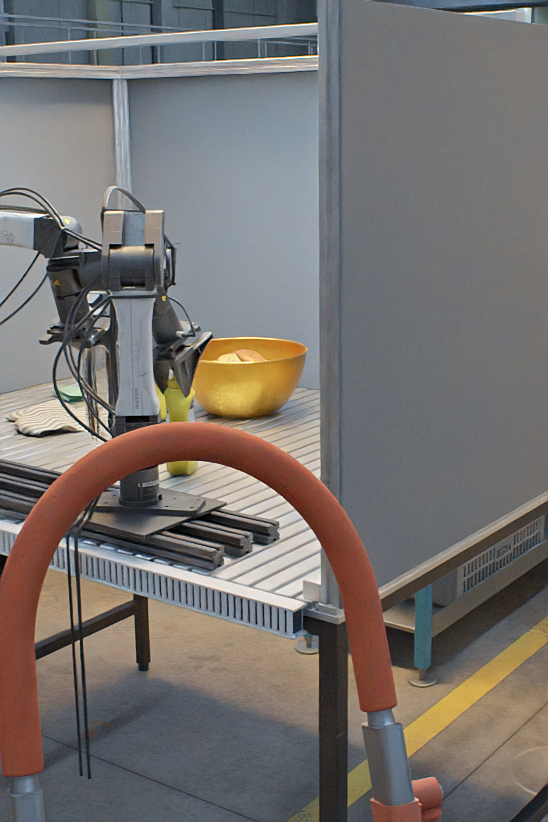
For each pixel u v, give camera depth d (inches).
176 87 118.45
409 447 66.86
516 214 73.79
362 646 40.54
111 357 76.51
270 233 115.12
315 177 110.84
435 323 67.40
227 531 72.37
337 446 61.52
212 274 120.34
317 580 64.59
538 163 75.36
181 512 74.22
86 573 73.23
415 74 62.35
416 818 39.83
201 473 88.41
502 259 73.04
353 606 40.69
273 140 112.81
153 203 123.15
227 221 117.92
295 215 112.99
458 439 71.44
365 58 58.49
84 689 73.67
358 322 61.03
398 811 39.67
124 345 73.82
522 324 76.45
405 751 40.17
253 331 118.65
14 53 96.27
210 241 119.68
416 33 61.92
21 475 85.84
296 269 114.13
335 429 61.39
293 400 111.57
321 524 40.64
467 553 75.82
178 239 122.10
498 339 73.99
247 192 115.79
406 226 63.57
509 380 75.98
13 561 37.38
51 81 115.42
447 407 69.82
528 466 80.01
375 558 65.46
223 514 75.27
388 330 63.46
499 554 144.32
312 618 65.23
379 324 62.67
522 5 1387.01
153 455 39.08
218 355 111.43
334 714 65.63
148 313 73.53
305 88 109.60
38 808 36.23
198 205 119.69
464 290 69.64
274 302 116.43
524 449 79.15
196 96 117.20
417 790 41.71
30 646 37.20
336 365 60.58
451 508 71.88
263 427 101.48
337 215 58.82
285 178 112.85
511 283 74.44
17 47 95.91
